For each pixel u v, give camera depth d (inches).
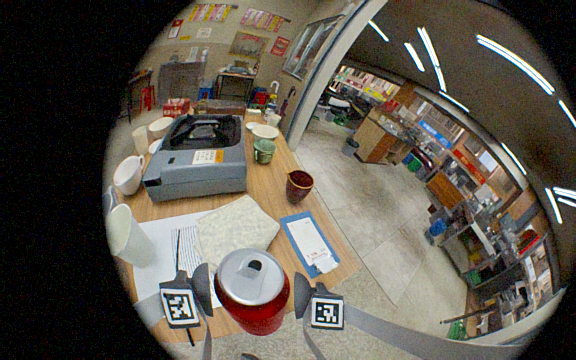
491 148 103.55
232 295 2.13
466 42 28.93
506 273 42.57
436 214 100.08
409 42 68.39
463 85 75.09
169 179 5.32
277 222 12.39
